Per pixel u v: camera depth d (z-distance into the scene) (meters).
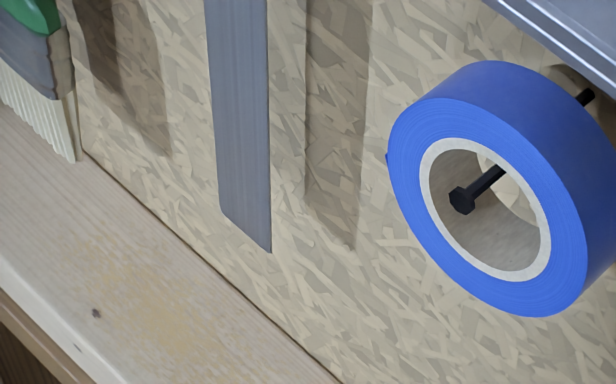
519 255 0.345
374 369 0.577
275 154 0.511
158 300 0.636
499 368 0.485
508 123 0.311
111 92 0.599
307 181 0.505
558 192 0.311
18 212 0.660
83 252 0.649
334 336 0.587
